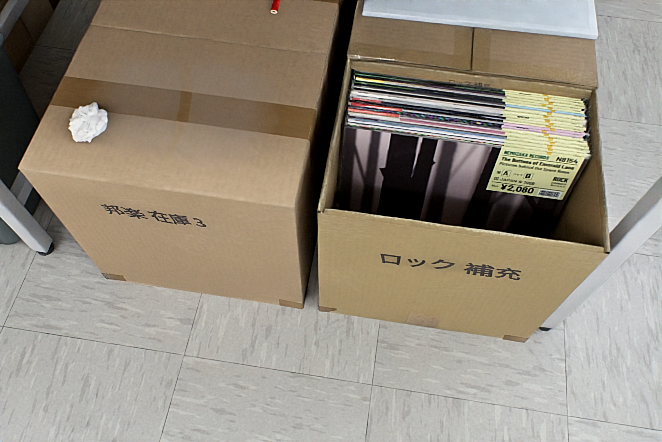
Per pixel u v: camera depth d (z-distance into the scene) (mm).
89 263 1018
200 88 779
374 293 882
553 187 800
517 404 914
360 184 854
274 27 836
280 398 913
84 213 794
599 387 929
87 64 796
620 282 1018
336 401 912
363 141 786
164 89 776
